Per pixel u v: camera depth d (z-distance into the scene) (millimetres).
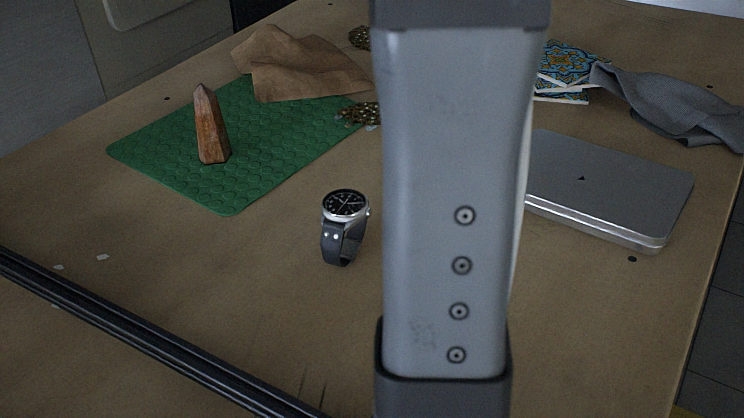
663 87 877
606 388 523
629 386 524
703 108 837
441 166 234
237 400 512
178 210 718
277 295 612
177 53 2711
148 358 557
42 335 581
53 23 2184
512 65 215
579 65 901
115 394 529
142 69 2582
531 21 208
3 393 533
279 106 891
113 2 2337
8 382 542
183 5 2620
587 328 573
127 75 2529
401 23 210
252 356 556
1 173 782
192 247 669
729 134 786
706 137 790
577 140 765
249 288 620
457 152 231
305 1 1205
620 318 581
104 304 580
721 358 1591
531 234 673
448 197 238
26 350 568
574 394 519
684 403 1494
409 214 242
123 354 561
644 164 723
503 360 273
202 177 762
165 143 822
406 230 244
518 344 560
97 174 776
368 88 926
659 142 804
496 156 231
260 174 764
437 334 261
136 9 2429
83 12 2282
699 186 732
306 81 909
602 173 711
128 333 554
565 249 654
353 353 556
